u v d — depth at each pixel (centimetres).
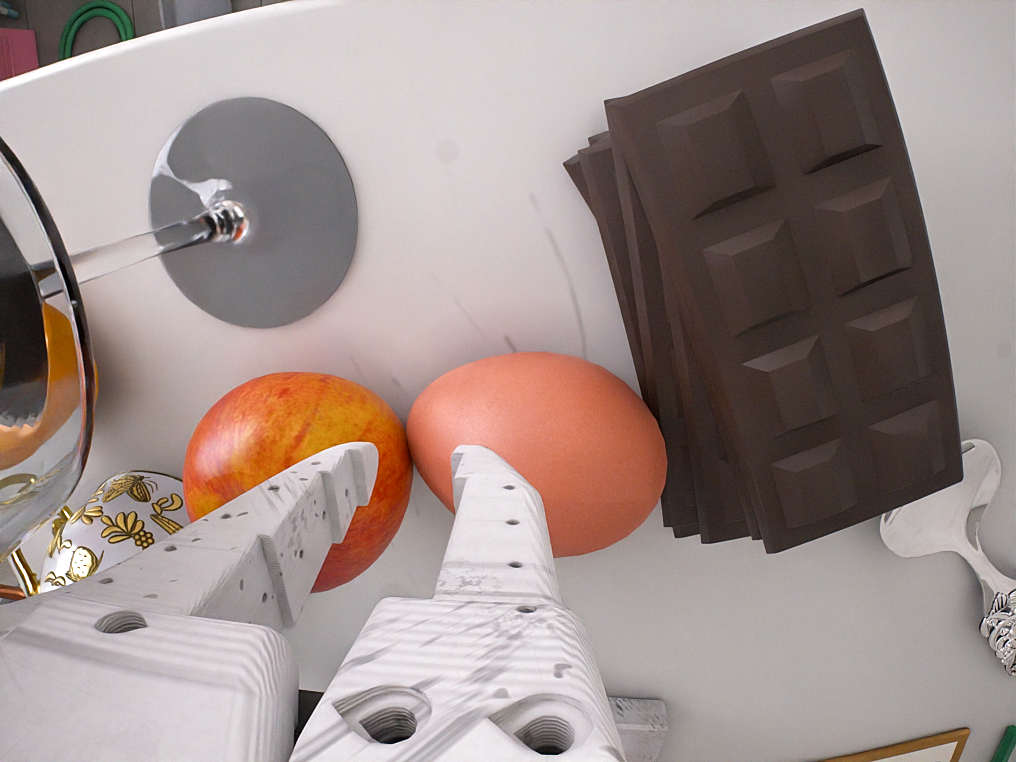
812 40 11.6
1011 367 18.6
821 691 24.8
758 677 24.6
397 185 18.4
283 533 8.1
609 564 22.8
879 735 25.9
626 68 16.6
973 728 25.6
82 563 18.8
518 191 18.2
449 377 17.6
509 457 15.1
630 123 12.8
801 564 22.2
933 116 16.1
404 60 17.0
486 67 16.9
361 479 10.8
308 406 16.0
